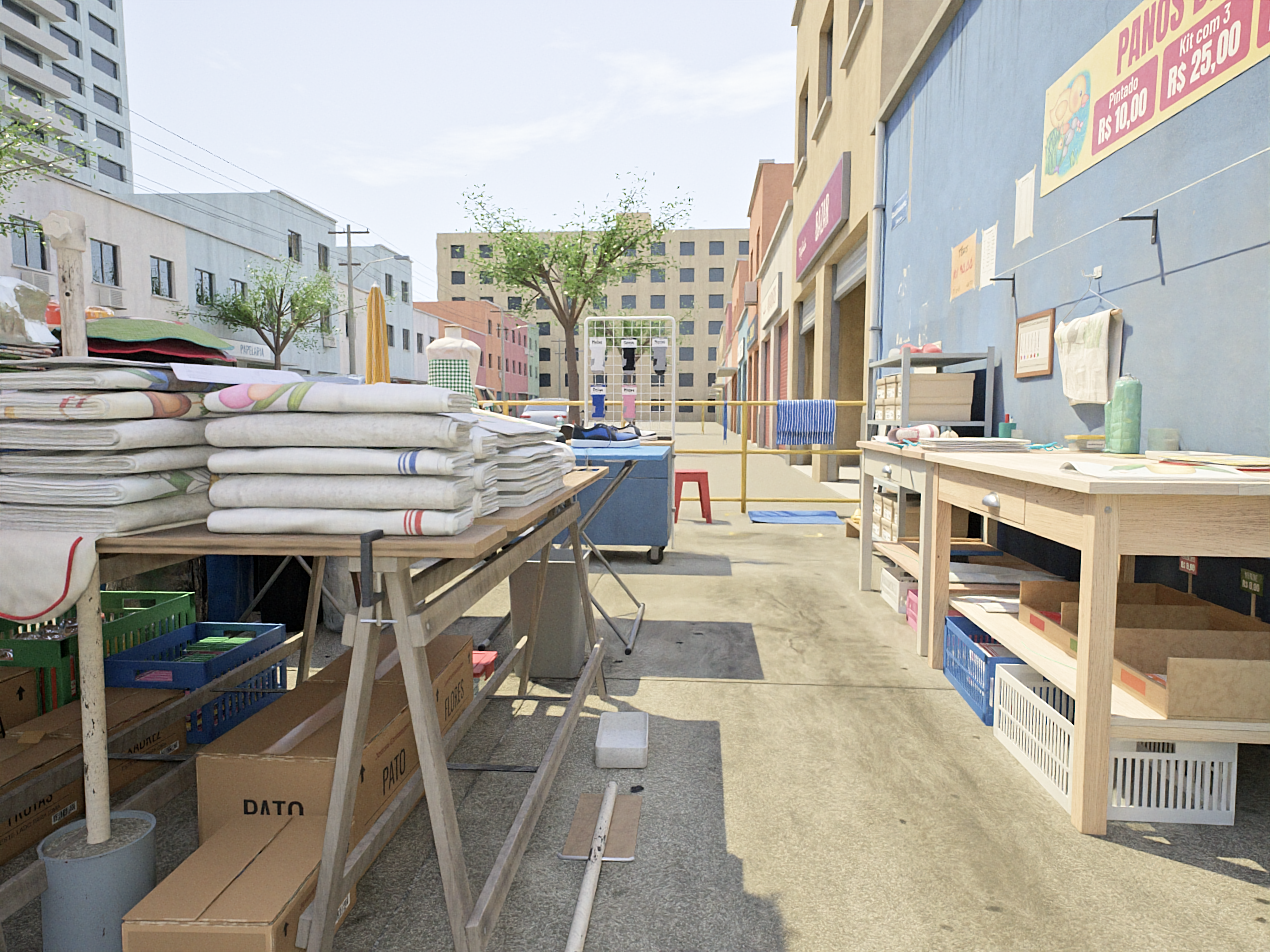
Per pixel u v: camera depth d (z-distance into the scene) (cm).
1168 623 218.5
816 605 373.6
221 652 244.7
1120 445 264.4
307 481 109.1
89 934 128.6
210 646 246.5
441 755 112.9
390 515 108.4
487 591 140.4
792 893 149.8
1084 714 170.5
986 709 230.2
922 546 293.9
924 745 216.6
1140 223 282.4
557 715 236.9
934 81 535.7
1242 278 229.5
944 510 276.6
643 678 270.0
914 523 428.1
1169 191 265.5
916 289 572.7
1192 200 253.1
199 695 204.5
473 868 157.7
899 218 624.0
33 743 178.8
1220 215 239.6
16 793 151.2
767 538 574.1
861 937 137.6
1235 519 165.8
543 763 162.4
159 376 113.6
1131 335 287.0
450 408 108.9
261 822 144.1
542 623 267.6
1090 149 318.7
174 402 114.7
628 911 144.3
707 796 187.2
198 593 290.7
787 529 619.2
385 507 108.4
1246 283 227.8
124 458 106.5
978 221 446.2
